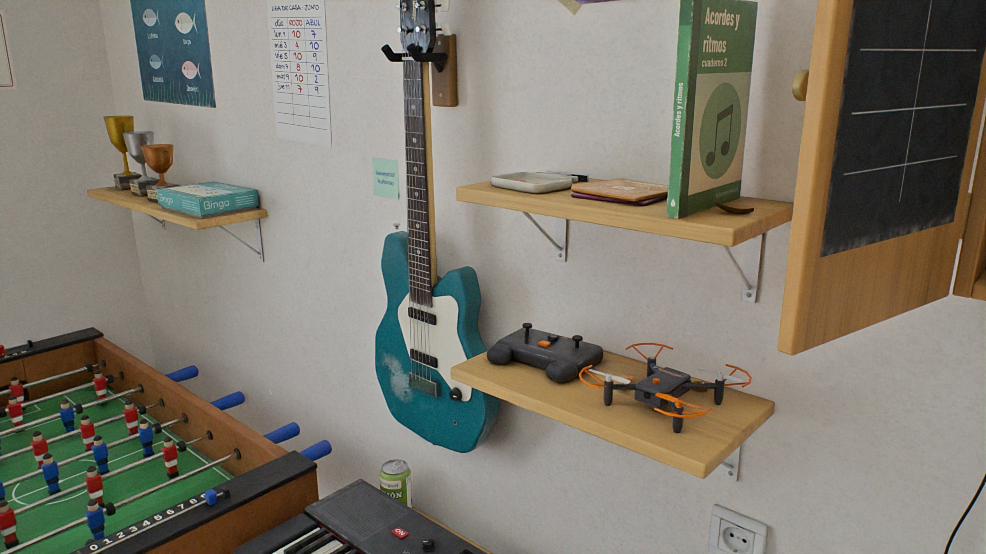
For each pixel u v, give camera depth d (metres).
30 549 1.431
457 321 1.228
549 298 1.179
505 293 1.244
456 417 1.288
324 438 1.773
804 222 0.540
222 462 1.602
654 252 1.026
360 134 1.417
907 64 0.563
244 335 1.941
